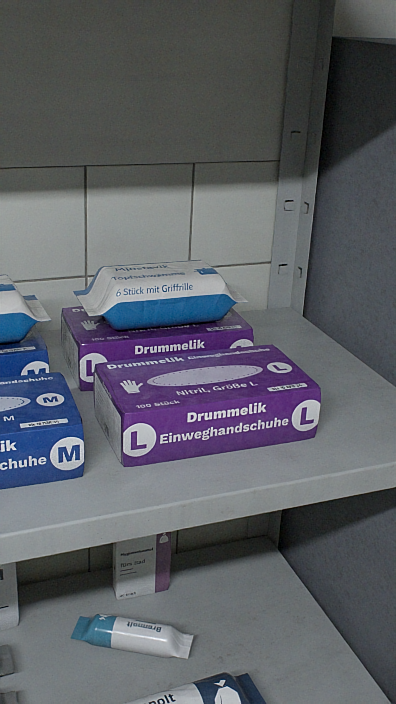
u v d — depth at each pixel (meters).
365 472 0.824
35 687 1.084
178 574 1.308
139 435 0.789
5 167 1.022
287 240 1.199
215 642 1.175
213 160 1.122
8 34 0.962
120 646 1.133
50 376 0.846
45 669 1.113
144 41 1.024
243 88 1.096
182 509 0.755
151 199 1.110
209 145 1.111
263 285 1.231
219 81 1.080
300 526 1.343
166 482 0.780
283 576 1.316
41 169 1.039
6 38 0.963
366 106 1.035
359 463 0.830
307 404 0.849
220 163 1.126
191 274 0.971
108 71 1.022
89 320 0.988
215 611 1.234
